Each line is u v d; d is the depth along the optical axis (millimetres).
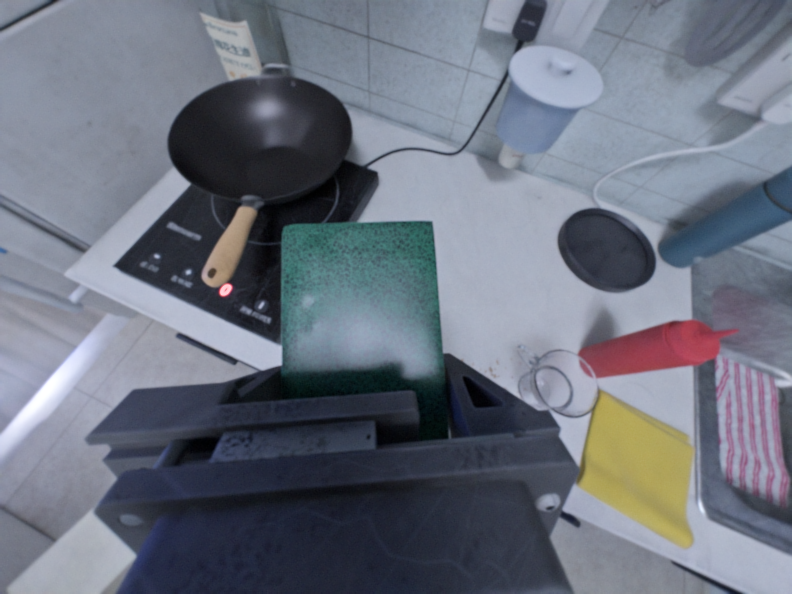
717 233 463
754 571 366
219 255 312
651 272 516
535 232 558
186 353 1221
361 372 118
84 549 711
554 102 346
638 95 441
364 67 573
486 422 99
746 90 366
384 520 56
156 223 455
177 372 1189
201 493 58
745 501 557
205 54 574
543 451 64
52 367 1160
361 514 57
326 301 122
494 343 463
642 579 1025
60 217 460
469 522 55
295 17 542
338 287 123
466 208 570
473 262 521
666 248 542
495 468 61
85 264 466
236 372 1206
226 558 52
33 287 492
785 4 318
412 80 558
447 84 539
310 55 596
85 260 469
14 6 339
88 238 508
